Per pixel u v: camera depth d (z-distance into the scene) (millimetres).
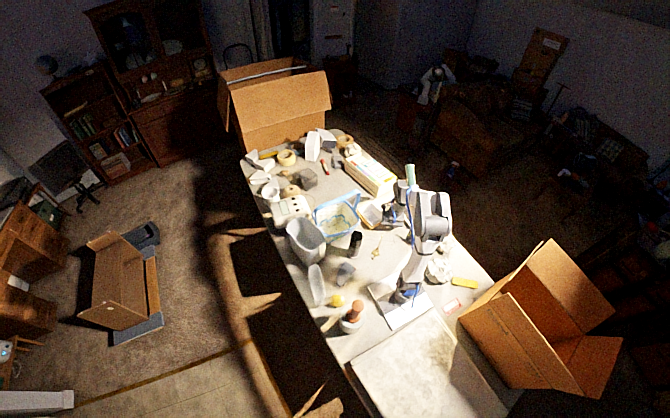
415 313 772
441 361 632
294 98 1293
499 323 557
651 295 745
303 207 975
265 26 2064
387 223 944
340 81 3374
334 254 953
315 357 1278
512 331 510
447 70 2177
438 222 557
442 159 2596
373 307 804
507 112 2658
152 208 2076
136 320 1158
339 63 2804
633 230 922
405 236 1010
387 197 1166
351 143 1421
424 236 569
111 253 1239
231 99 1200
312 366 1241
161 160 2415
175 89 2134
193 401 1032
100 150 1970
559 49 2243
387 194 1180
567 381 329
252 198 2158
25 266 1231
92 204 2110
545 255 614
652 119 1622
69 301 1322
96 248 1220
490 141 1887
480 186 2298
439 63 4118
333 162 1348
